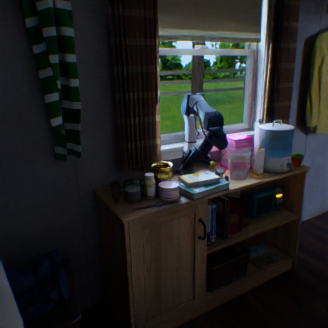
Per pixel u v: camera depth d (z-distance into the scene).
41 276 1.232
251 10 1.827
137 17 1.365
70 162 1.467
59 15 1.198
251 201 1.853
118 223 1.315
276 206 1.913
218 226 1.677
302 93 2.223
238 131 2.065
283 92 1.983
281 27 1.773
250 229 1.756
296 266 2.059
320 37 2.009
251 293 1.824
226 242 1.632
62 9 1.202
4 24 1.194
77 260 1.619
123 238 1.290
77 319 1.084
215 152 1.931
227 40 1.783
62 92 1.342
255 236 2.267
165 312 1.509
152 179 1.396
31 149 1.361
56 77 1.221
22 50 1.248
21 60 1.255
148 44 1.420
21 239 1.439
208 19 1.688
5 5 1.180
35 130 1.350
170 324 1.566
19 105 1.293
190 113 1.547
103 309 1.725
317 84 2.095
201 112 1.399
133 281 1.349
